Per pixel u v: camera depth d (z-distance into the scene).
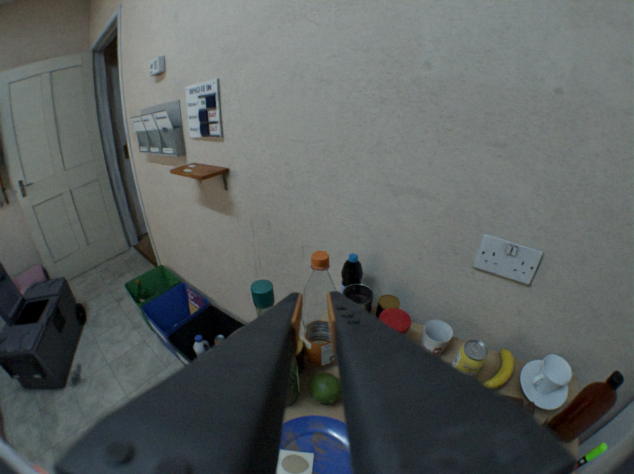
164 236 1.614
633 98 0.208
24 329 0.923
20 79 1.064
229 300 1.367
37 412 0.806
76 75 1.499
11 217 1.428
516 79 0.356
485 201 0.492
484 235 0.511
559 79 0.302
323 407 0.485
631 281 0.309
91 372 1.177
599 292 0.372
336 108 0.609
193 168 0.963
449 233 0.570
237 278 1.213
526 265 0.470
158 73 0.964
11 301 0.986
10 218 1.420
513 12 0.294
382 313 0.584
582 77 0.269
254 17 0.612
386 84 0.516
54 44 1.260
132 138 1.415
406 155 0.560
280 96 0.685
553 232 0.417
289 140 0.731
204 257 1.343
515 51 0.332
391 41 0.464
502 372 0.470
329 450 0.397
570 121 0.321
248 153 0.847
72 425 0.838
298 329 0.089
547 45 0.286
